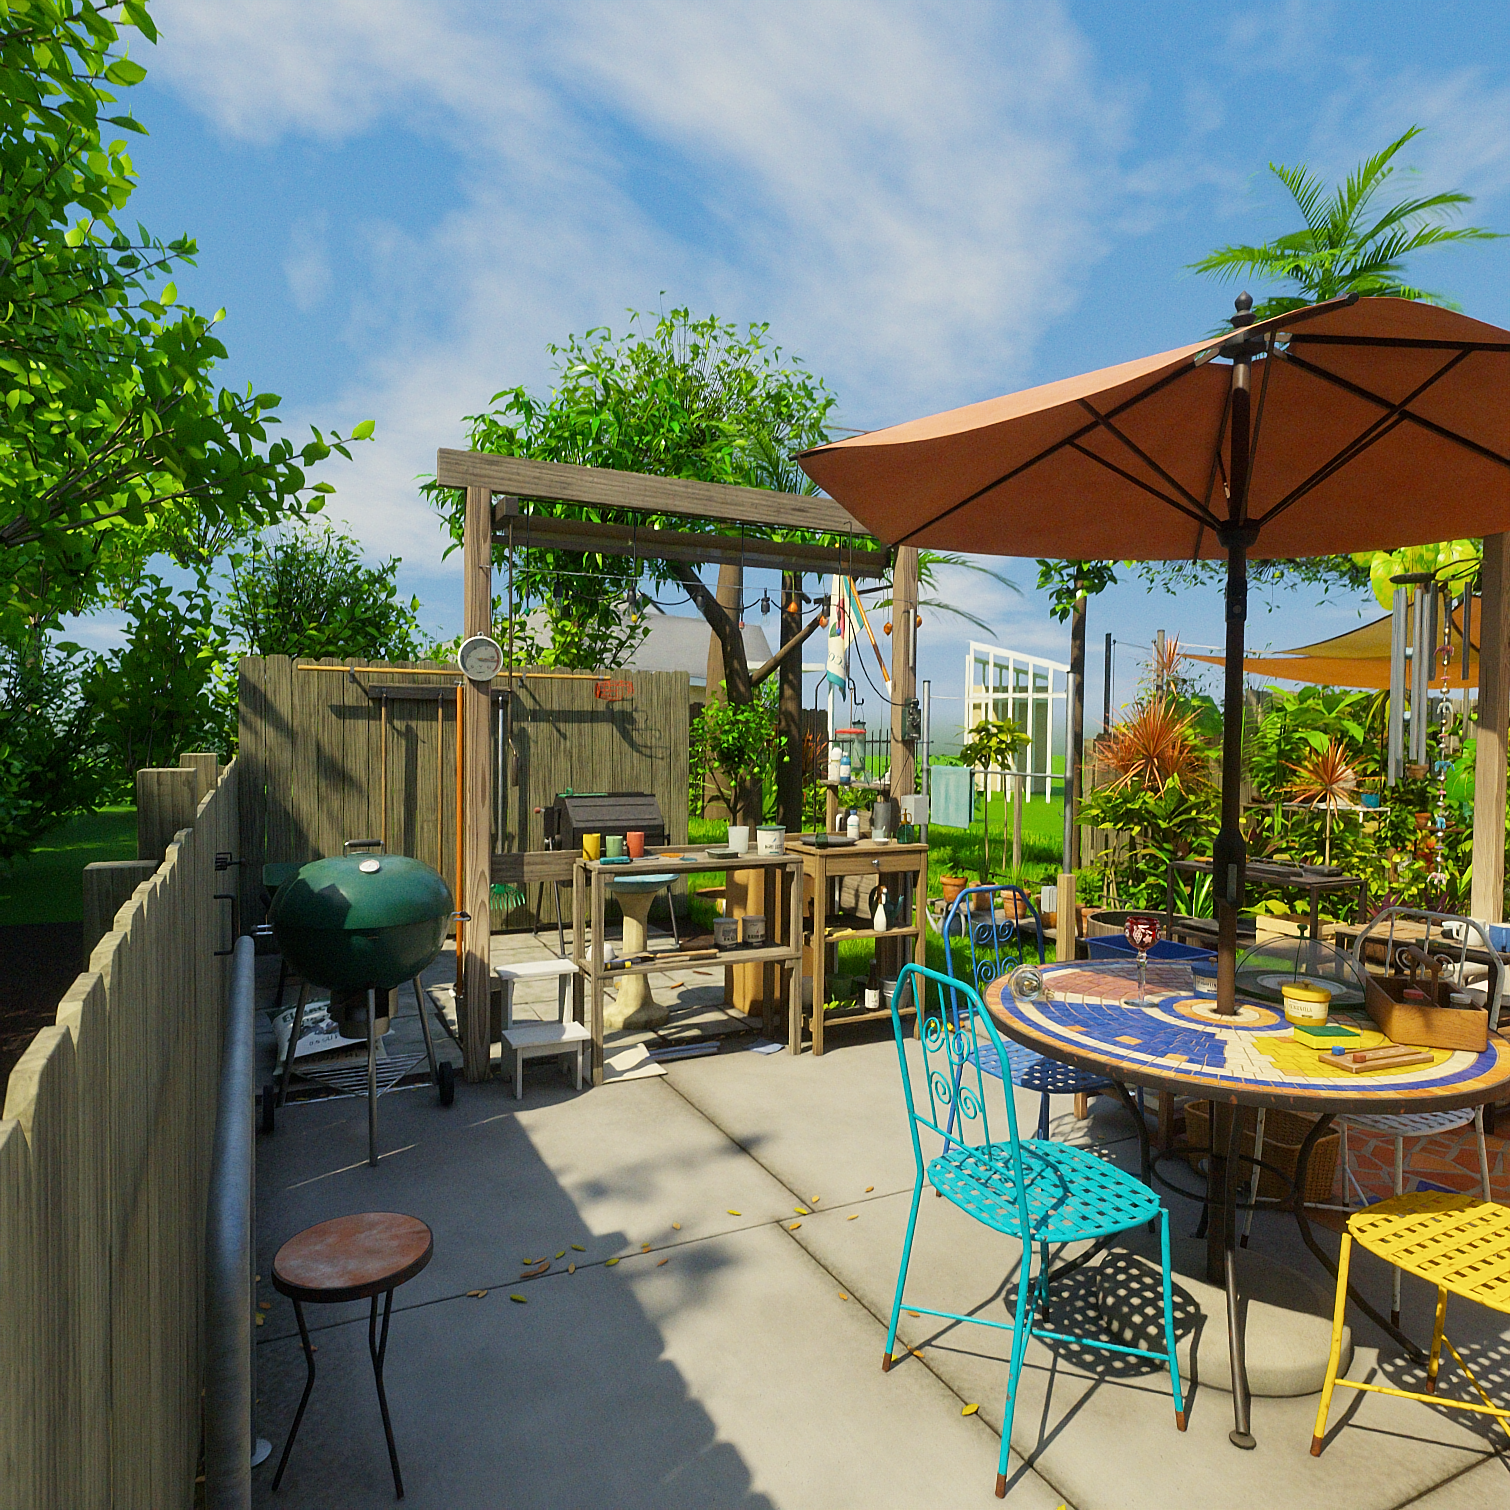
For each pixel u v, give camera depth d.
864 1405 2.057
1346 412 2.430
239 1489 0.787
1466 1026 2.055
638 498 4.138
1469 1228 1.911
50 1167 0.563
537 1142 3.342
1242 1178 3.021
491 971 5.659
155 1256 1.115
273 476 7.424
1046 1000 2.420
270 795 6.037
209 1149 2.350
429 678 6.426
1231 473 2.293
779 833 4.243
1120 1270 2.412
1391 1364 2.210
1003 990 2.506
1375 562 9.729
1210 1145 2.497
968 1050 1.902
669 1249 2.664
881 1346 2.255
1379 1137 3.465
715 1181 3.069
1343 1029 2.096
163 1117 1.219
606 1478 1.848
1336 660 7.437
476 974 3.888
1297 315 1.629
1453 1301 2.459
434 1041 4.390
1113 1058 1.989
